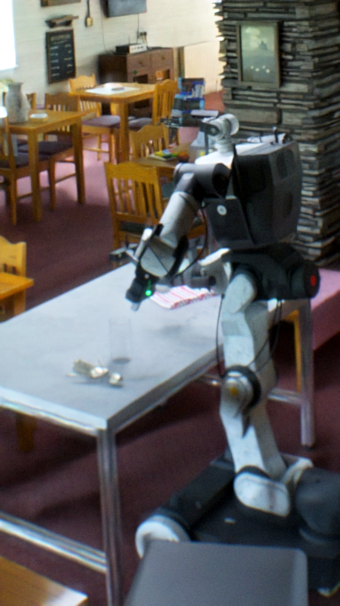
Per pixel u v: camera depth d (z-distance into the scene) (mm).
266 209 3008
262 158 2995
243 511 3246
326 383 4551
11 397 3043
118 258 3126
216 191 2912
